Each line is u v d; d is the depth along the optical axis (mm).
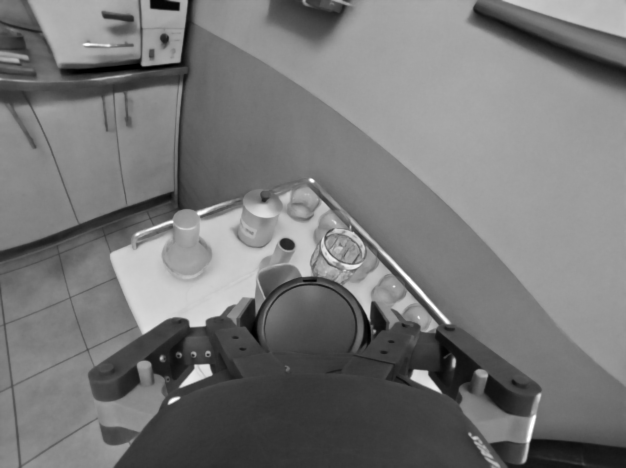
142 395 70
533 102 308
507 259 421
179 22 831
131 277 410
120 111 970
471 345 94
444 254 517
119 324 1131
